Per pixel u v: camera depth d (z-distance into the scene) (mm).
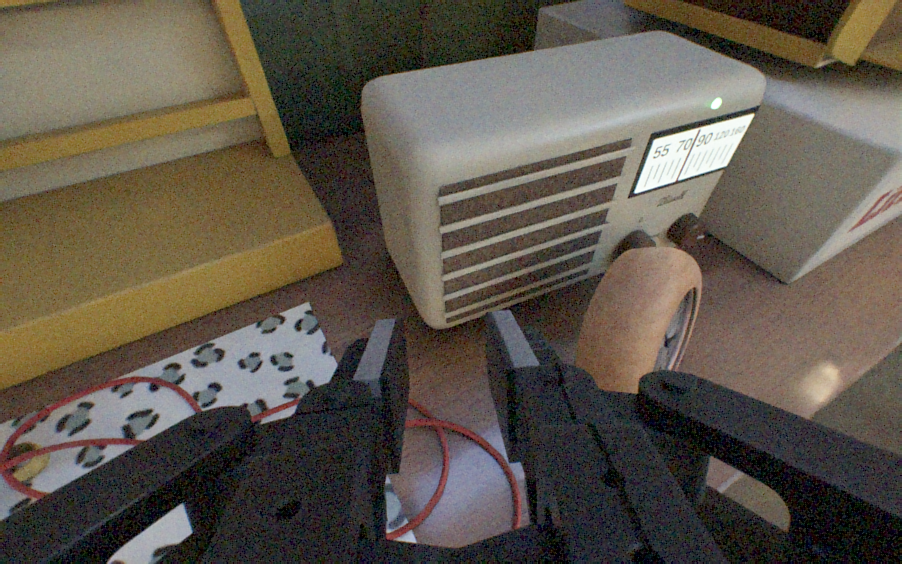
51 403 291
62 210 358
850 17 291
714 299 358
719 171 320
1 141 337
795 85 343
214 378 304
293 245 342
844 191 305
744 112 281
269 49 451
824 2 344
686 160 287
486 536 237
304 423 62
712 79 266
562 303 354
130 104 367
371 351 89
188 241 331
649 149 266
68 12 312
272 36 444
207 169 402
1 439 273
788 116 317
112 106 361
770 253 369
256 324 337
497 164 224
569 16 470
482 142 217
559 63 280
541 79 262
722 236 402
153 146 396
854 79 352
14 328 274
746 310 349
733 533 62
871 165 286
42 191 376
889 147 276
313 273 372
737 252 398
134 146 389
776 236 359
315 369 309
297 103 501
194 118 356
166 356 317
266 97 374
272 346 323
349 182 475
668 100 252
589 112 237
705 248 402
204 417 62
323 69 491
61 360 304
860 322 341
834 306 353
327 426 61
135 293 300
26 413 286
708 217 407
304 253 353
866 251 399
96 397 293
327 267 376
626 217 311
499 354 87
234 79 394
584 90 251
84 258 317
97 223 346
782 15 371
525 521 242
